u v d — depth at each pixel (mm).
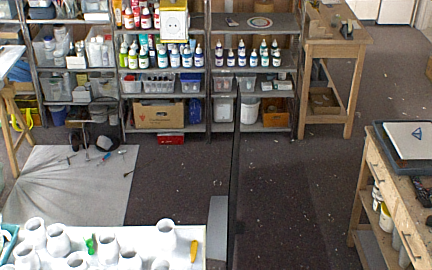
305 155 3972
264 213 3394
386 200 2447
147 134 4194
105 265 2035
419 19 6228
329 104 4201
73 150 3960
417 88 4957
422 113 4548
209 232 3223
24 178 3674
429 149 2408
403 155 2363
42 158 3884
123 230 2204
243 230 3239
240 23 3697
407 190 2264
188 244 2139
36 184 3617
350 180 3711
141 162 3863
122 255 1999
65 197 3502
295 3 3856
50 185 3610
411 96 4816
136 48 3758
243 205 3460
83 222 3294
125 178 3690
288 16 3836
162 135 4020
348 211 3424
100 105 4333
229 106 4029
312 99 4269
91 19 3753
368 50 5725
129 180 3671
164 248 2082
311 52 3737
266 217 3362
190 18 3771
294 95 3879
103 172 3745
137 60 3706
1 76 3296
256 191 3589
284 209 3431
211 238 3178
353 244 3132
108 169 3776
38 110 4229
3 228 2142
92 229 2205
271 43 4169
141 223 3297
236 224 3285
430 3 6113
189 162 3871
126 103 4332
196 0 3882
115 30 3549
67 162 3845
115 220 3314
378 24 6425
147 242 2146
